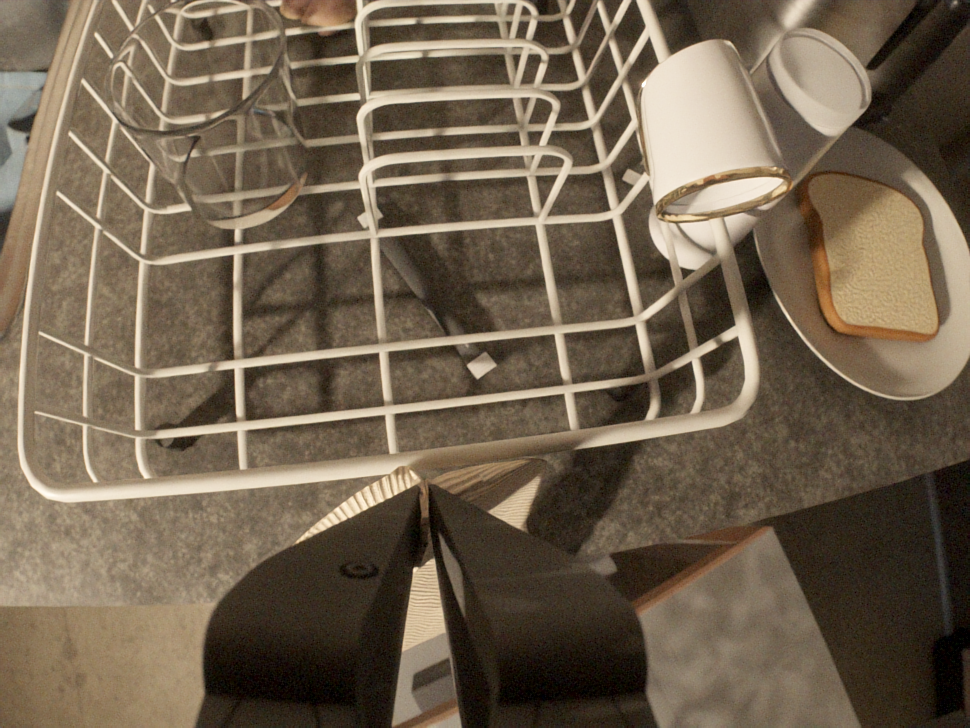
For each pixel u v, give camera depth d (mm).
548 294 297
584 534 289
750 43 324
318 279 301
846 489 316
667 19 387
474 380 300
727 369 322
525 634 67
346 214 312
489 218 324
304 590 73
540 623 69
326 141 296
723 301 333
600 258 327
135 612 1005
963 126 1009
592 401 306
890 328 326
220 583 256
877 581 1250
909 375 327
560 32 367
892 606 1239
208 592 254
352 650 63
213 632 61
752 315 333
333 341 294
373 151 303
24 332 167
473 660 101
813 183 344
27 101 403
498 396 276
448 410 294
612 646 68
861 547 1265
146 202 265
